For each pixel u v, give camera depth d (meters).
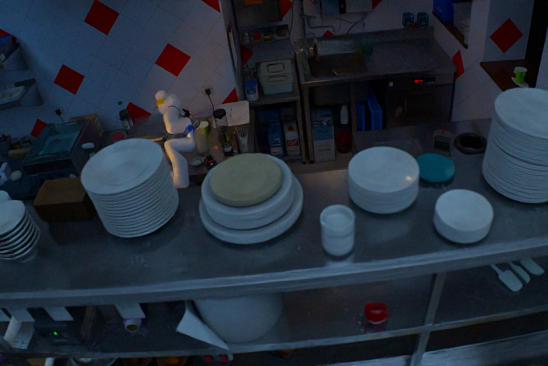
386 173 1.281
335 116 4.663
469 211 1.165
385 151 1.347
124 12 2.945
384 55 3.853
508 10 2.773
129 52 3.149
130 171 1.298
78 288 1.223
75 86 3.313
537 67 3.653
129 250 1.313
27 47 3.072
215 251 1.265
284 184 1.280
